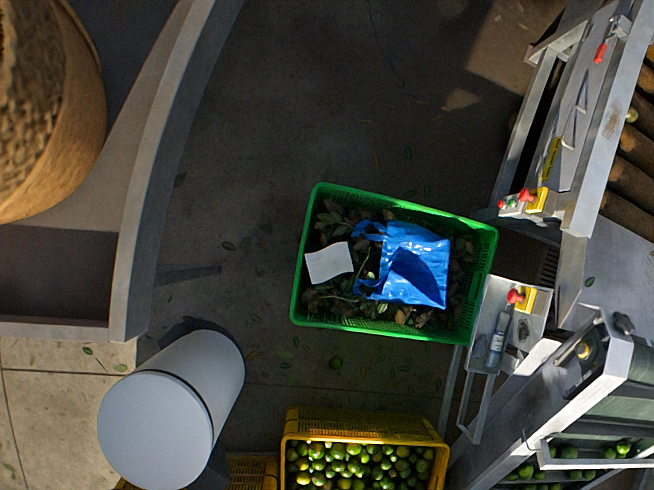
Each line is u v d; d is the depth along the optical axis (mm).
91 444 810
